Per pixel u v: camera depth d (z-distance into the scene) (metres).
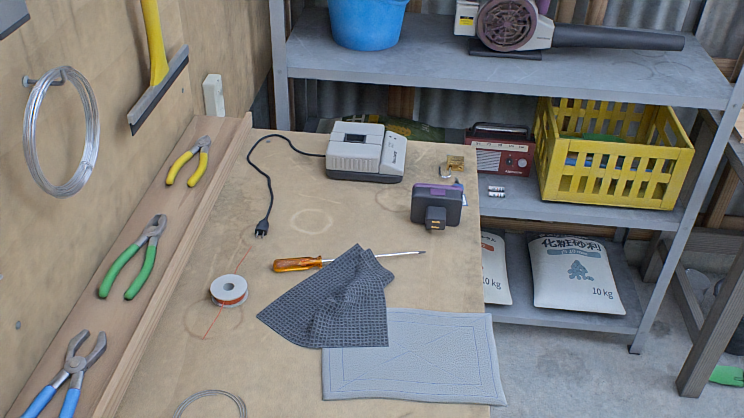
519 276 2.345
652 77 1.744
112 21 0.883
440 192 1.399
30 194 0.726
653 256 2.436
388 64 1.754
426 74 1.713
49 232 0.771
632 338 2.287
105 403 0.710
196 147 1.132
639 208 1.950
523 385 2.113
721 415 2.042
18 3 0.590
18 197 0.704
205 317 1.203
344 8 1.742
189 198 1.032
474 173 1.605
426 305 1.245
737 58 2.135
